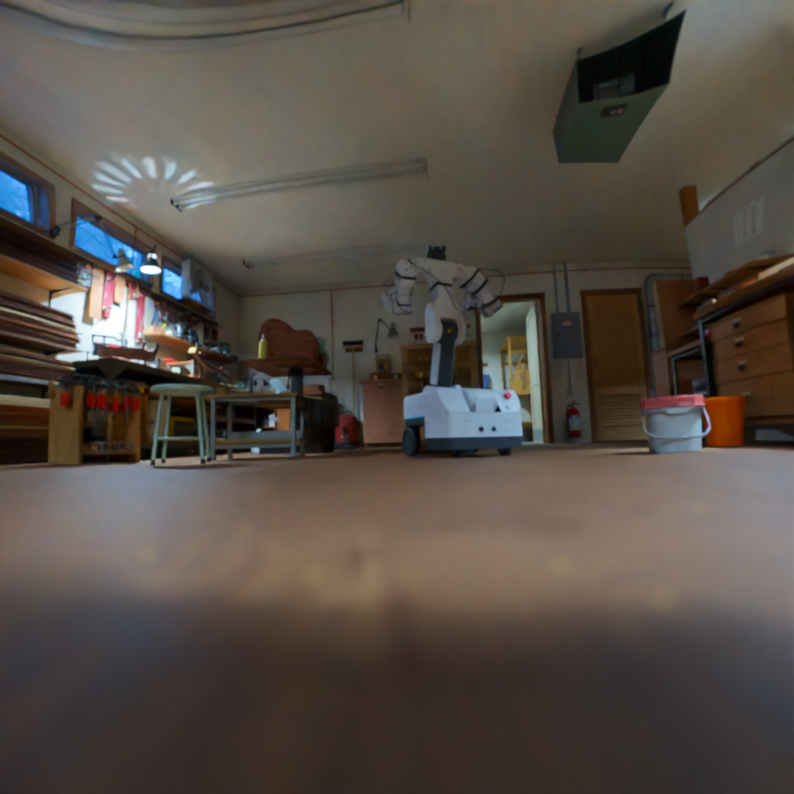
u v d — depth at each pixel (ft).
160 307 14.815
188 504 2.402
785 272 6.304
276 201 13.235
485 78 8.359
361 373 19.626
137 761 0.432
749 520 1.387
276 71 8.020
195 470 5.717
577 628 0.696
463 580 0.998
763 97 9.733
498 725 0.449
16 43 8.259
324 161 11.338
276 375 13.563
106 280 12.018
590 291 18.368
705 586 0.819
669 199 12.905
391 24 7.154
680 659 0.566
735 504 1.680
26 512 1.993
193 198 12.377
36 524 1.675
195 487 3.385
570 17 7.323
